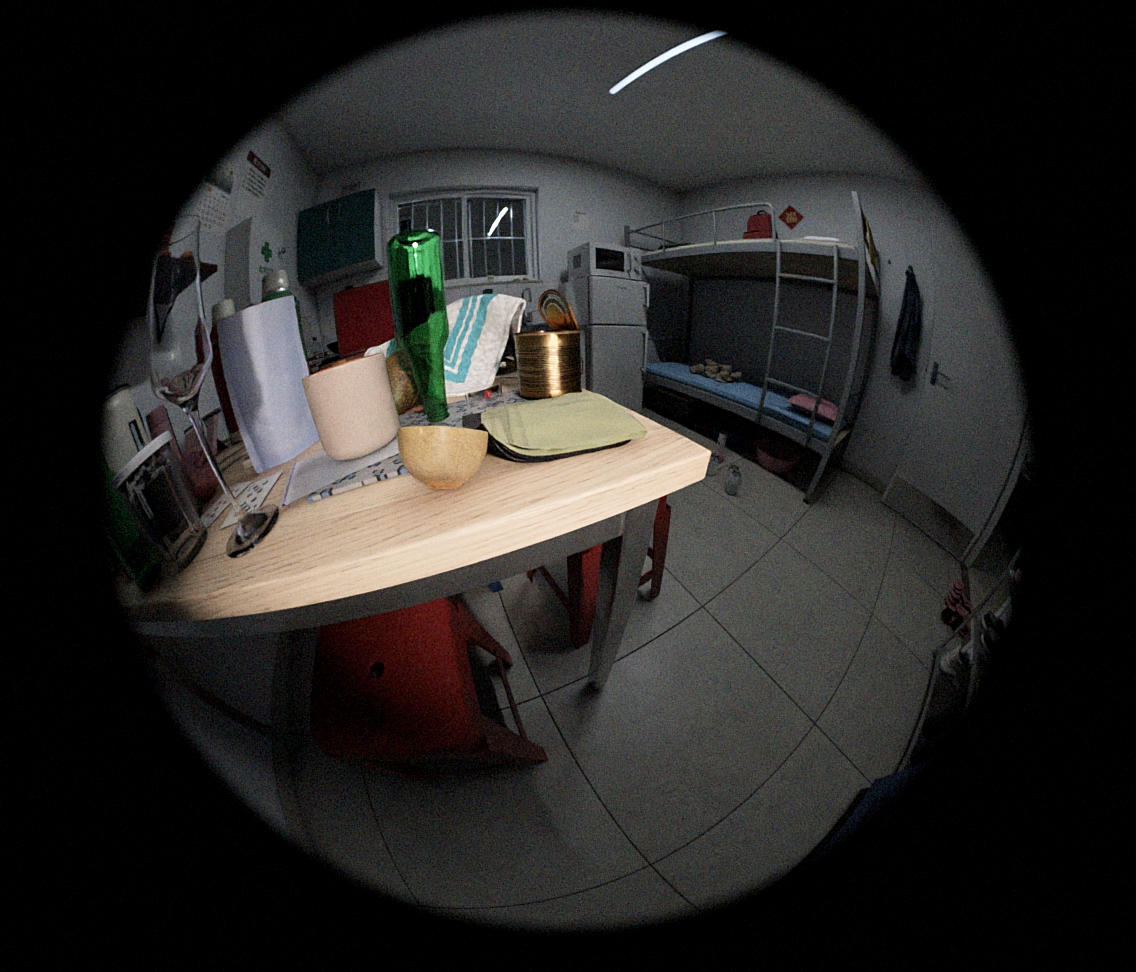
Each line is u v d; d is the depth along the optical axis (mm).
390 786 268
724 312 2125
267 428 190
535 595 882
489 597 871
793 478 1418
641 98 493
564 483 167
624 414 222
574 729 494
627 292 1675
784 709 414
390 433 205
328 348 1208
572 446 193
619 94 483
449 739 201
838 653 487
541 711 540
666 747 422
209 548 88
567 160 1329
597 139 1025
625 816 265
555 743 460
